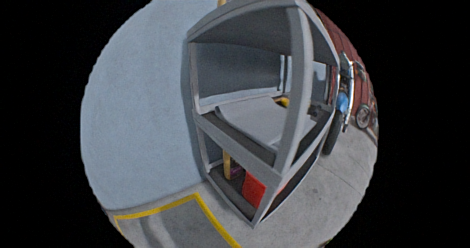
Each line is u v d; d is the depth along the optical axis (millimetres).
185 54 428
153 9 187
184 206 620
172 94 475
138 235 306
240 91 689
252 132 374
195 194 708
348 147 975
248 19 164
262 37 309
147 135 470
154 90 419
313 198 591
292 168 214
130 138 417
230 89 643
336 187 591
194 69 413
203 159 624
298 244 319
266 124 418
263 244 393
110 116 317
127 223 346
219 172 693
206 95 576
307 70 114
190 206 625
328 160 877
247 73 663
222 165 743
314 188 661
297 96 138
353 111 1923
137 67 327
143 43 289
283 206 599
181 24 339
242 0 115
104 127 304
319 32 118
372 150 674
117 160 390
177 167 637
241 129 394
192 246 381
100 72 186
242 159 291
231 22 187
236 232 483
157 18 249
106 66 204
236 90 669
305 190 668
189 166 687
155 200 617
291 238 382
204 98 577
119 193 418
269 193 247
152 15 217
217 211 607
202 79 529
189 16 332
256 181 408
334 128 663
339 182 619
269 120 449
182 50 411
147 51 321
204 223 530
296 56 116
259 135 357
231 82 628
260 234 457
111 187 370
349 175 625
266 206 273
